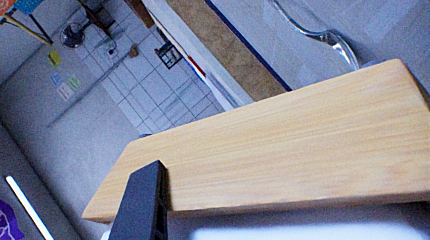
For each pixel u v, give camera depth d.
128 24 3.763
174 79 3.606
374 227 0.076
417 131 0.073
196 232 0.111
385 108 0.081
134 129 3.691
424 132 0.072
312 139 0.090
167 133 0.142
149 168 0.125
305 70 0.499
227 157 0.109
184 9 0.847
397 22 0.258
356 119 0.084
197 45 0.833
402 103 0.078
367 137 0.080
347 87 0.092
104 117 3.780
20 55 3.927
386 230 0.074
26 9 3.193
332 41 0.358
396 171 0.071
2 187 3.245
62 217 3.746
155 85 3.651
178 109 3.578
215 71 0.820
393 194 0.070
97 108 3.806
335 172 0.080
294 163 0.090
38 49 4.023
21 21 3.550
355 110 0.086
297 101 0.101
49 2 3.582
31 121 3.991
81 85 3.867
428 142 0.070
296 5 0.377
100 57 3.832
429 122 0.072
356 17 0.298
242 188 0.097
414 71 0.282
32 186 3.681
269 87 0.789
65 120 3.889
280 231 0.091
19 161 3.813
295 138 0.094
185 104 3.564
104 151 3.757
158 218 0.110
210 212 0.107
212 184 0.106
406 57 0.278
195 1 0.842
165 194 0.118
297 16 0.395
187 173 0.118
